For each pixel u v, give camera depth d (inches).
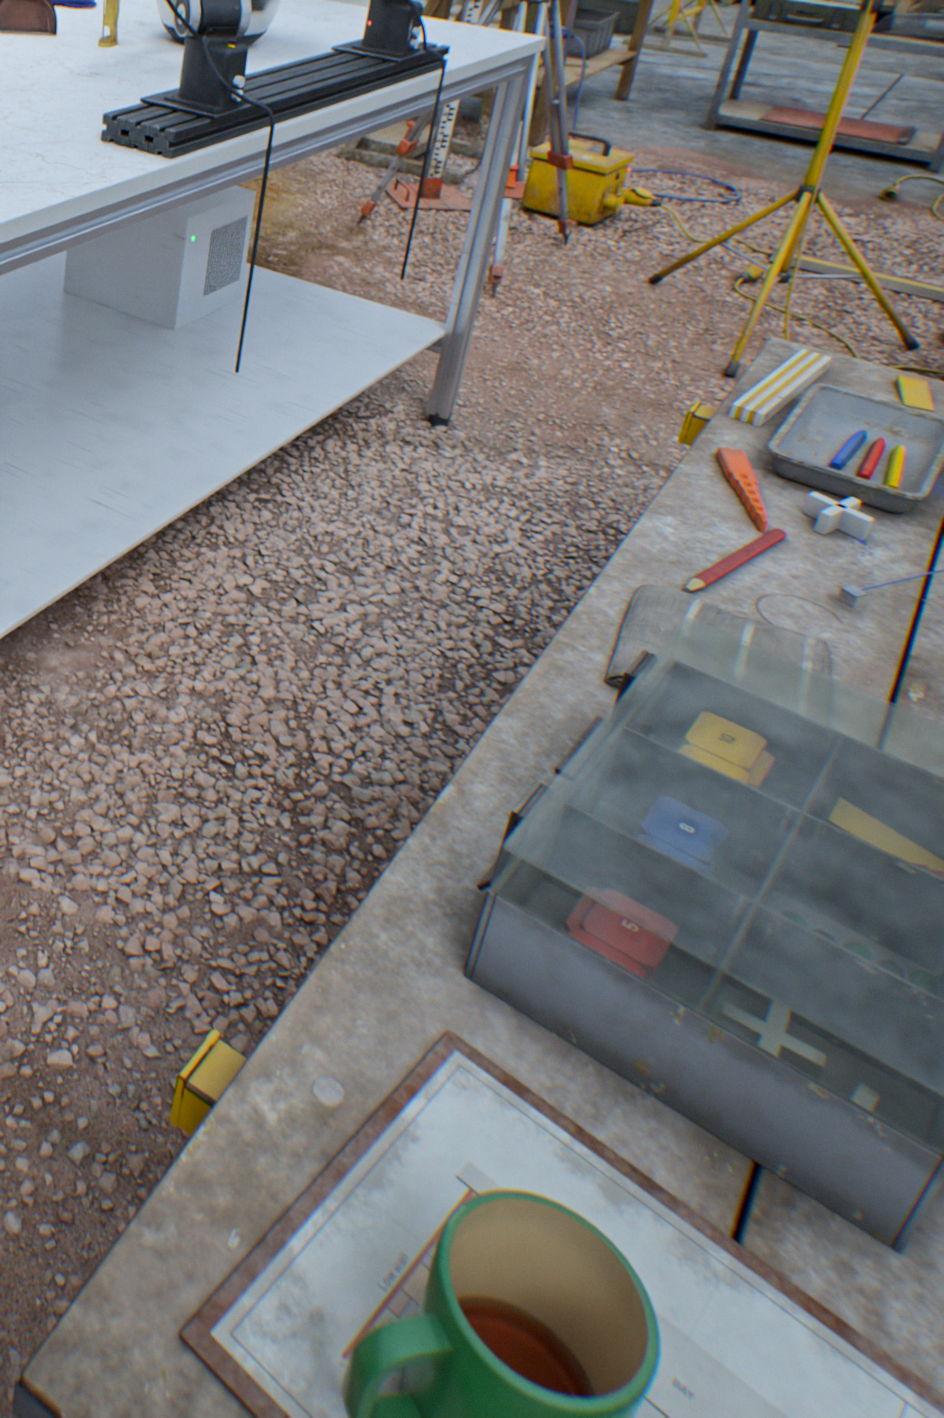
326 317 120.45
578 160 175.91
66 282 122.38
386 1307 23.05
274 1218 24.51
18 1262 53.05
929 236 182.47
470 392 129.41
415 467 114.75
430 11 188.16
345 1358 22.28
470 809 34.42
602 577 44.73
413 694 86.62
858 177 208.62
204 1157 25.51
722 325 148.70
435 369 133.98
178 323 115.92
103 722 82.85
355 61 87.25
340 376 108.99
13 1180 56.06
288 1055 27.61
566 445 120.31
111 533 85.36
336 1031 28.19
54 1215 54.77
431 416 122.45
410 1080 27.08
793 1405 21.97
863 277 142.08
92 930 68.29
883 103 259.43
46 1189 55.81
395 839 75.16
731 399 58.21
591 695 38.95
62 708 83.97
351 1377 20.01
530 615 95.93
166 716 83.50
